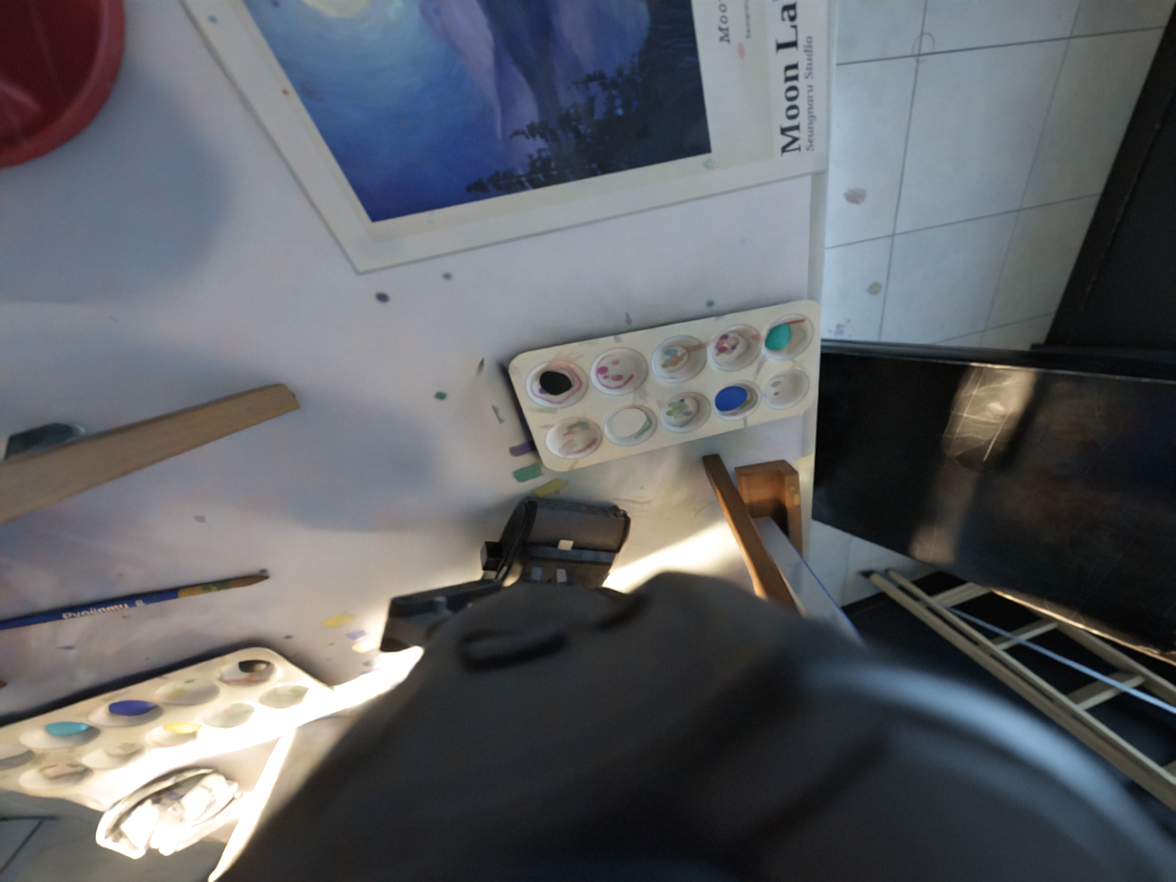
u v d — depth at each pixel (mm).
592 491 330
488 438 281
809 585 236
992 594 1973
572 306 251
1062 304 1373
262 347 218
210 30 159
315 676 349
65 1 142
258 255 198
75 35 146
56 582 250
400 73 180
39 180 167
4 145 154
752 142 232
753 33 207
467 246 220
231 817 416
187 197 181
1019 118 1012
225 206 186
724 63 210
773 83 220
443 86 186
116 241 182
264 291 206
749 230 258
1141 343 1256
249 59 166
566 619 92
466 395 261
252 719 339
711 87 214
